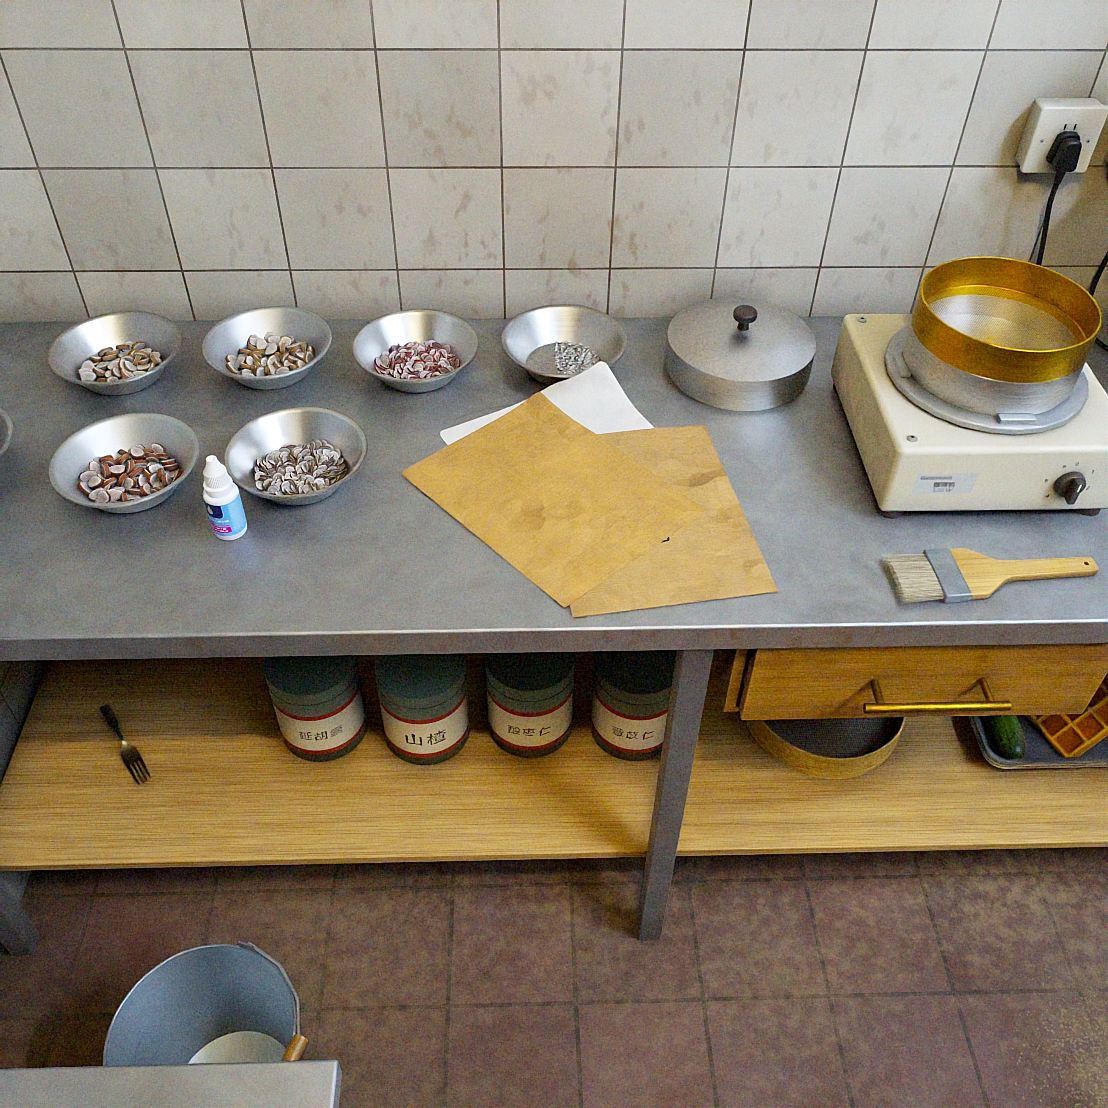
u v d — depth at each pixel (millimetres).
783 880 1834
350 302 1547
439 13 1274
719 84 1343
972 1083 1605
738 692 1294
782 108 1367
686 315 1481
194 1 1256
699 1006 1681
